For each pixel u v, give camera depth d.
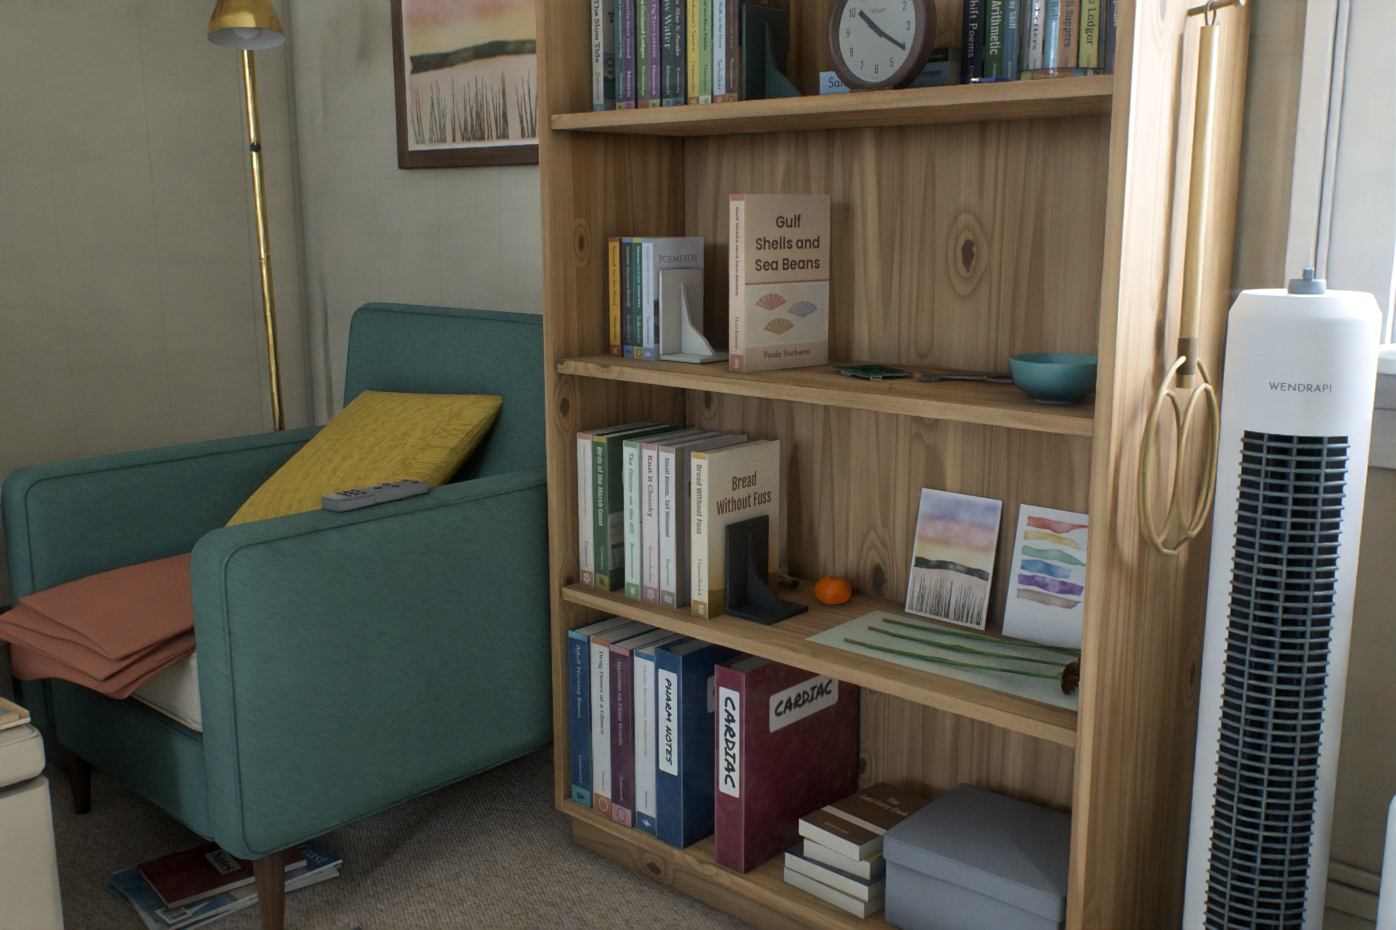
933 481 1.861
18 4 2.438
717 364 1.871
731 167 2.027
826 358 1.865
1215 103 1.451
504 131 2.400
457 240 2.561
